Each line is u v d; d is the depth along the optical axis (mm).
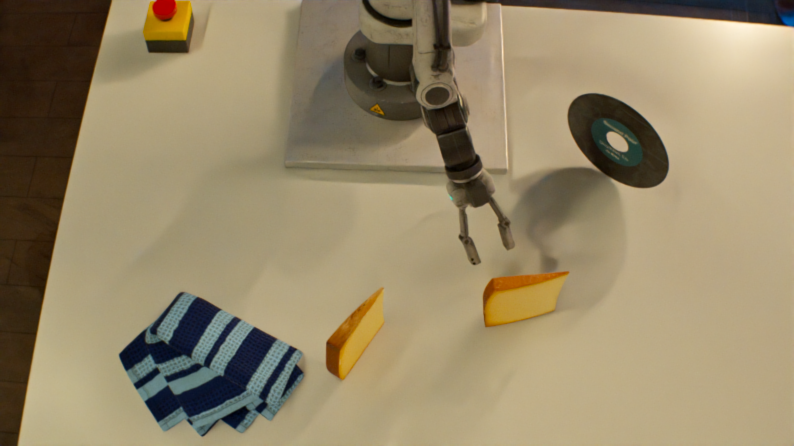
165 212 1457
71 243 1430
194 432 1297
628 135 1392
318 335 1367
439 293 1400
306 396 1324
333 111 1526
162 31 1556
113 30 1627
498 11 1629
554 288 1319
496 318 1355
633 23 1648
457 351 1358
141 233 1440
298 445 1291
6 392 2102
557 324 1379
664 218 1464
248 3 1656
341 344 1241
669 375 1343
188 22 1585
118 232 1440
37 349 1348
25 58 2553
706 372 1345
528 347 1362
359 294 1398
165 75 1580
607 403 1323
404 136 1505
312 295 1396
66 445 1282
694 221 1462
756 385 1335
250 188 1479
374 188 1481
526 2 2659
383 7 1357
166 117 1540
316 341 1363
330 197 1473
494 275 1415
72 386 1323
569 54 1611
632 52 1617
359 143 1498
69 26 2606
